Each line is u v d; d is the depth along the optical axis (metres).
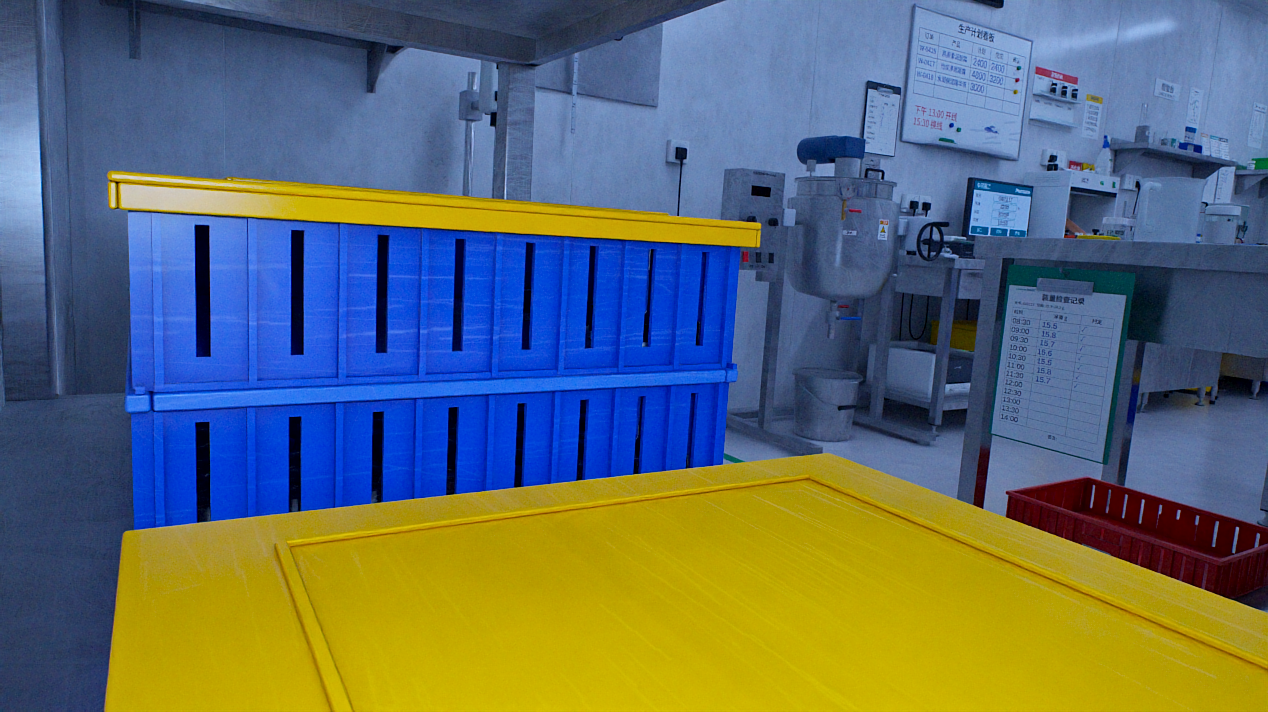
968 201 4.015
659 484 0.346
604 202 3.102
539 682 0.189
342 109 2.565
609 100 3.048
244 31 2.392
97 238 2.279
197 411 0.331
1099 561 0.288
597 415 0.431
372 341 0.363
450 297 0.378
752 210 2.899
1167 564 1.422
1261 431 3.992
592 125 3.027
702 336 0.461
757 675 0.198
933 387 3.426
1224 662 0.219
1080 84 4.565
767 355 3.108
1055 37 4.385
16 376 0.632
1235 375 5.085
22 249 0.622
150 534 0.260
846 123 3.687
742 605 0.236
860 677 0.200
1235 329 1.242
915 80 3.862
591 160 3.046
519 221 0.380
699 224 0.435
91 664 0.277
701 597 0.239
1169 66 5.014
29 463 0.484
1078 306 1.385
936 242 3.328
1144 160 5.023
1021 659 0.214
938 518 0.325
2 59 0.599
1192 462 3.253
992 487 2.719
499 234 0.382
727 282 0.459
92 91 2.224
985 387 1.574
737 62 3.326
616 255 0.422
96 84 2.226
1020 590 0.259
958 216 4.187
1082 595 0.258
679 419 0.460
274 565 0.243
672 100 3.192
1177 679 0.209
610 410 0.435
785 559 0.272
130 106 2.274
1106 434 1.350
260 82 2.433
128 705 0.170
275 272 0.337
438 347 0.379
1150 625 0.239
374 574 0.241
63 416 0.594
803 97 3.534
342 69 2.547
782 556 0.275
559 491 0.329
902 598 0.247
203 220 0.321
